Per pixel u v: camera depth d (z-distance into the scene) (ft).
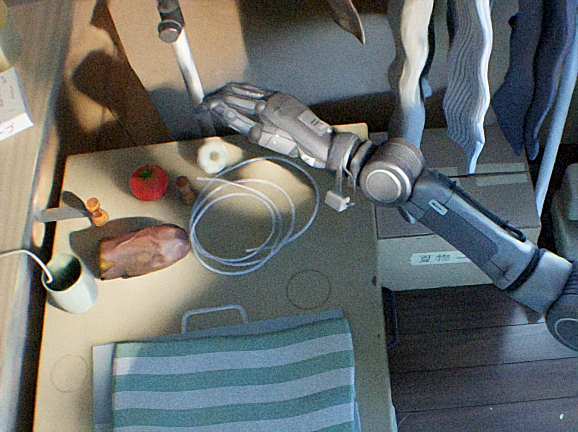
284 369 3.365
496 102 4.361
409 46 3.480
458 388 6.157
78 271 3.504
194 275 3.595
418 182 3.301
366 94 6.101
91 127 4.595
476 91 3.775
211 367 3.367
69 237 3.695
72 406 3.321
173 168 3.860
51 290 3.276
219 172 3.844
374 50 5.657
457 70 4.000
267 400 3.305
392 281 6.036
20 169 2.385
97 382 3.352
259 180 3.801
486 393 6.138
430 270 5.931
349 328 3.439
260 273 3.596
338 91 6.036
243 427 3.255
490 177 5.651
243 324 3.467
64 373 3.388
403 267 5.853
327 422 3.259
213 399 3.308
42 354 3.428
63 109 4.118
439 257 5.761
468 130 4.093
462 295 6.501
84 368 3.399
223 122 3.245
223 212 3.741
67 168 3.877
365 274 3.590
